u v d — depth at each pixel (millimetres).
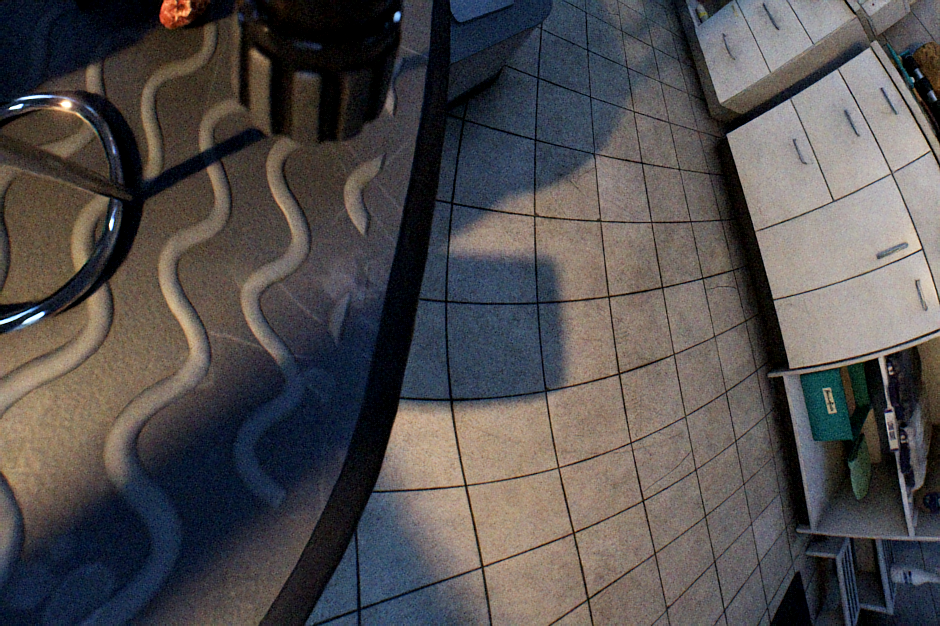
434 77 128
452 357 362
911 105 854
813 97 1151
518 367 422
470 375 355
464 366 362
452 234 532
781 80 1448
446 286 454
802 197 1015
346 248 64
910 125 839
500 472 211
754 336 850
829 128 1054
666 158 1167
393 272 71
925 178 733
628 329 631
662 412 491
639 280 756
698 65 1810
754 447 478
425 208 95
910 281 612
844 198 905
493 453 242
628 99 1223
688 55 1836
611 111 1116
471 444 238
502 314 487
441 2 153
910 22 1345
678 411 511
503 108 815
